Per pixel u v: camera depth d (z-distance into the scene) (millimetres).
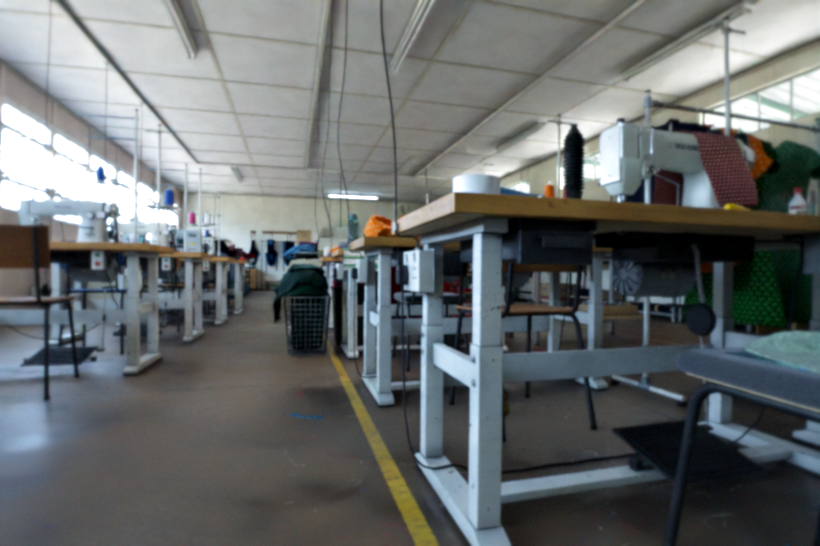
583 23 4199
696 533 996
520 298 9734
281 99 6165
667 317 6113
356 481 1256
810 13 3899
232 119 6981
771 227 1055
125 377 2434
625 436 1302
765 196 2391
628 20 4128
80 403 1940
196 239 4960
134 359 2510
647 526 1028
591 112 6554
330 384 2349
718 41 4452
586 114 6641
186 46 4592
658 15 4031
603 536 990
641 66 4962
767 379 649
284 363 2874
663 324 5252
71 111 6541
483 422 930
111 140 8067
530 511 1099
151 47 4689
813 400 582
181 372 2579
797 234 1186
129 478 1245
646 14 4021
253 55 4891
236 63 5080
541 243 926
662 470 1155
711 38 4399
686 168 1306
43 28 4267
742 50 4616
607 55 4816
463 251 1233
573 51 4715
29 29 4278
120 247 2432
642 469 1209
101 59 4839
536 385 2357
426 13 3933
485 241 931
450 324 2517
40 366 2667
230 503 1123
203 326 4742
